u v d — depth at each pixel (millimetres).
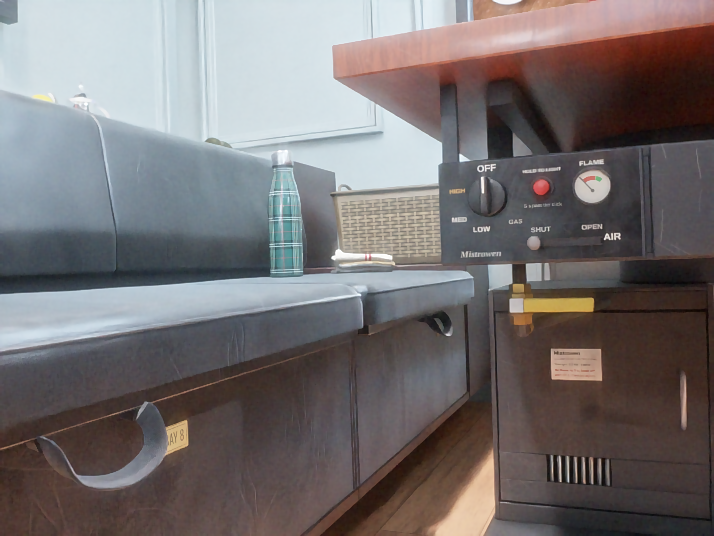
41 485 517
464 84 769
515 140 1151
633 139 1109
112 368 546
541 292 1163
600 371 1126
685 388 1047
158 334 605
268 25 2512
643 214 667
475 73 725
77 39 2182
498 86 754
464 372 1865
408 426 1382
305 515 937
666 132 1073
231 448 769
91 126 1294
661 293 1088
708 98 873
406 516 1249
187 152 1580
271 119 2515
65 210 1185
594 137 1145
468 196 726
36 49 2024
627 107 916
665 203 652
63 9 2127
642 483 1103
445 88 766
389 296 1194
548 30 640
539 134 972
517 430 1183
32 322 494
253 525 807
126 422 609
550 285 1283
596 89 811
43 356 483
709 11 585
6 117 1107
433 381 1568
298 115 2470
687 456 1076
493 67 704
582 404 1139
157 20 2559
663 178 652
